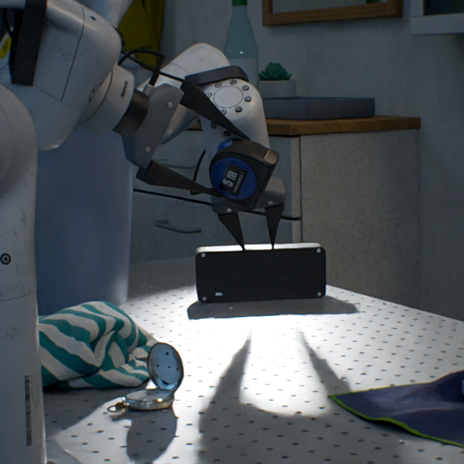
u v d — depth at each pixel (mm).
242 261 1591
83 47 1053
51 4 1032
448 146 1972
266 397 1134
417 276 2074
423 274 2066
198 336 1400
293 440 1000
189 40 2759
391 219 2030
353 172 1978
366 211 2001
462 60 1919
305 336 1384
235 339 1379
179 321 1486
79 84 1069
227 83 1332
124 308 1576
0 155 769
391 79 2093
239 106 1308
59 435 1030
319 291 1605
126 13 2797
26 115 836
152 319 1502
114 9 1335
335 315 1495
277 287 1600
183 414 1085
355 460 944
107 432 1036
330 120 1969
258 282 1597
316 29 2287
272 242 1543
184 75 1348
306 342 1354
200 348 1340
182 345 1357
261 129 1339
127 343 1240
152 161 1246
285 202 1942
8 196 824
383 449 969
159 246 2385
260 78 2304
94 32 1053
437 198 2012
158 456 968
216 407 1105
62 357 1168
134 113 1203
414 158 2040
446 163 1981
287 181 1930
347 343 1344
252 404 1111
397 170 2024
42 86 1065
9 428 824
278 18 2372
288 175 1925
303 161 1925
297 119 1992
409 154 2033
